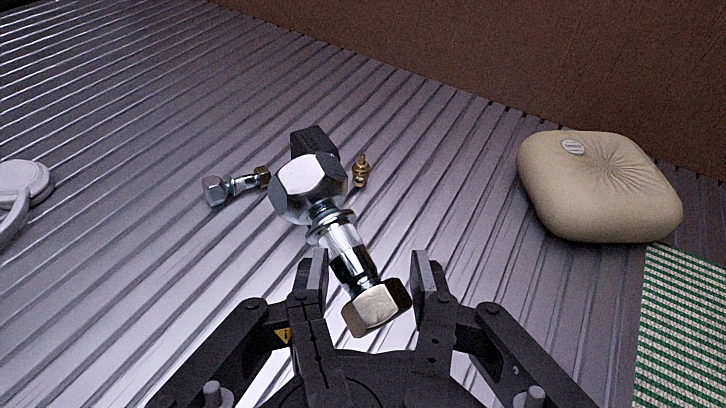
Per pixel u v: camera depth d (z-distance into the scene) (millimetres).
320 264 193
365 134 744
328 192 211
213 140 695
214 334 148
